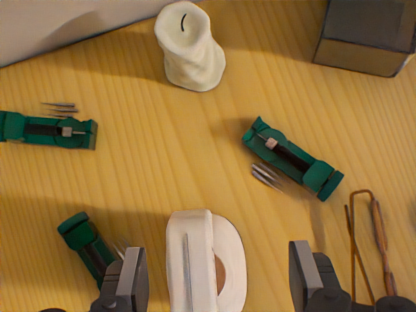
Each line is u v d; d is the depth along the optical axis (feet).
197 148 2.002
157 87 2.036
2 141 2.011
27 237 2.042
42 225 2.040
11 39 1.955
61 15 1.891
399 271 1.891
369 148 1.936
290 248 0.762
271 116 1.982
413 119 1.928
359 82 1.959
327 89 1.969
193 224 1.106
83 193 2.033
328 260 0.741
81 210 2.029
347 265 1.911
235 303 1.403
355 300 1.832
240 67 2.009
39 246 2.035
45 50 2.116
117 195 2.019
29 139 2.033
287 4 2.010
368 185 1.926
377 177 1.925
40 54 2.138
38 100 2.082
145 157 2.019
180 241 1.089
